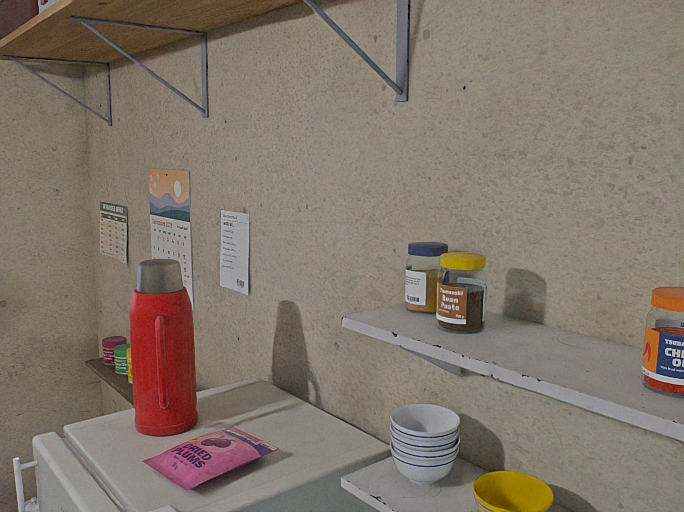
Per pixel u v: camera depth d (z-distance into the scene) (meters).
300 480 1.078
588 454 0.920
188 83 1.798
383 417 1.275
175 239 1.955
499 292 1.020
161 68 1.930
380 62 1.181
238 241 1.657
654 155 0.804
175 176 1.911
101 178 2.453
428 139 1.107
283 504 1.052
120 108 2.227
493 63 0.984
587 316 0.901
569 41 0.880
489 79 0.993
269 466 1.126
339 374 1.375
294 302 1.484
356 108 1.247
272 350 1.582
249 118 1.560
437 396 1.151
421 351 0.874
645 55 0.800
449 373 1.122
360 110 1.238
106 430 1.264
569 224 0.910
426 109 1.104
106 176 2.406
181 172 1.876
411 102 1.130
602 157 0.860
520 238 0.978
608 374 0.742
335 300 1.360
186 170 1.861
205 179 1.772
